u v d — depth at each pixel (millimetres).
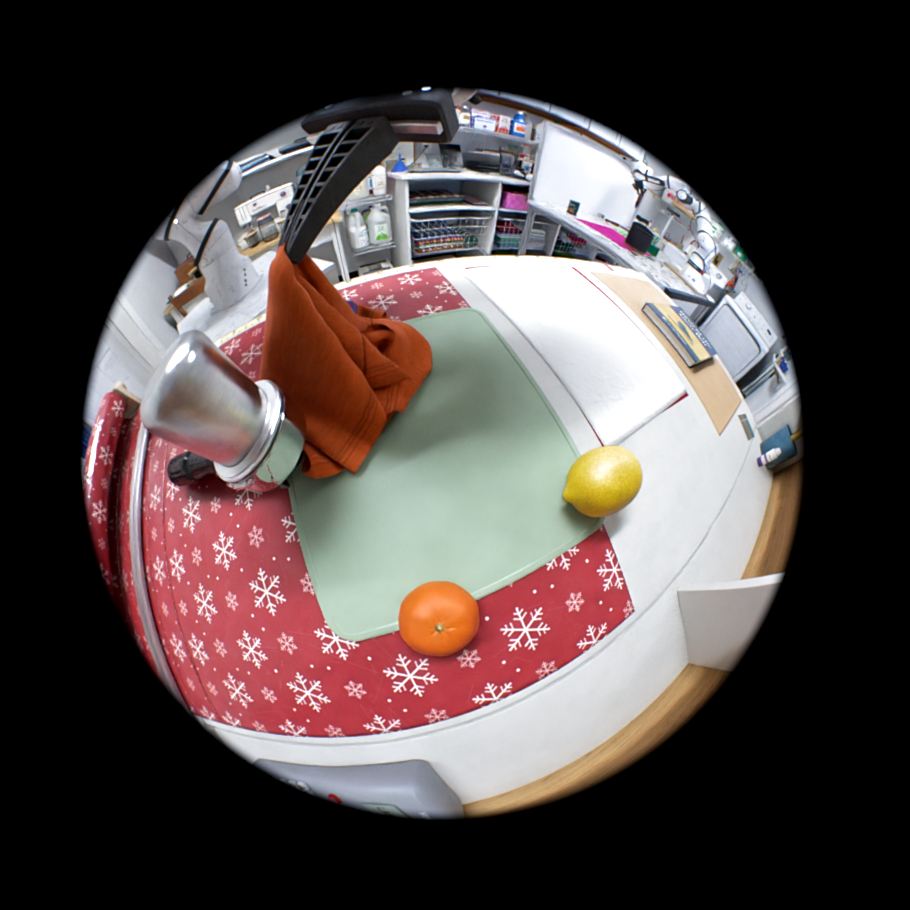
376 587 162
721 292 1126
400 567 168
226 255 305
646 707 102
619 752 66
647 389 248
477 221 1318
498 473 198
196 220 179
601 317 298
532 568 170
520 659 143
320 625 147
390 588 162
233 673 112
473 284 302
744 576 140
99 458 110
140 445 179
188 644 110
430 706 125
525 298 296
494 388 230
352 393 162
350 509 183
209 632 125
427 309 275
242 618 139
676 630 137
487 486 194
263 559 162
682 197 382
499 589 165
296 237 86
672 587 157
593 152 546
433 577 166
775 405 439
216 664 111
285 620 145
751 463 219
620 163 570
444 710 124
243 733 77
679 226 1197
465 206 1054
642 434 221
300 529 174
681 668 114
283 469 132
